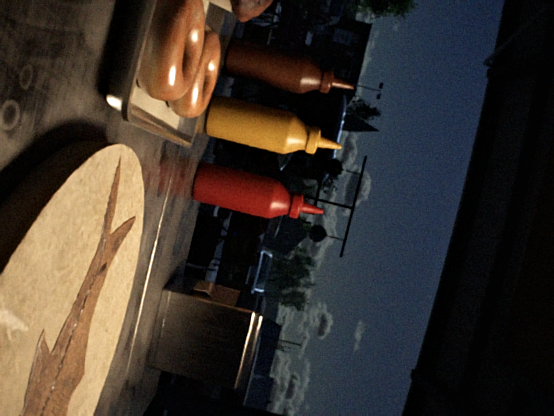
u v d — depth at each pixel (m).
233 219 4.078
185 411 4.952
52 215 0.237
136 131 0.412
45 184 0.239
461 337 7.573
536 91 6.843
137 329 0.601
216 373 0.715
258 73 0.745
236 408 5.207
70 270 0.277
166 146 0.527
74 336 0.306
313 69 0.744
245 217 4.061
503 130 7.730
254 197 0.738
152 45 0.335
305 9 4.359
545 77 6.835
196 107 0.458
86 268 0.303
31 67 0.225
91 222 0.292
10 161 0.228
